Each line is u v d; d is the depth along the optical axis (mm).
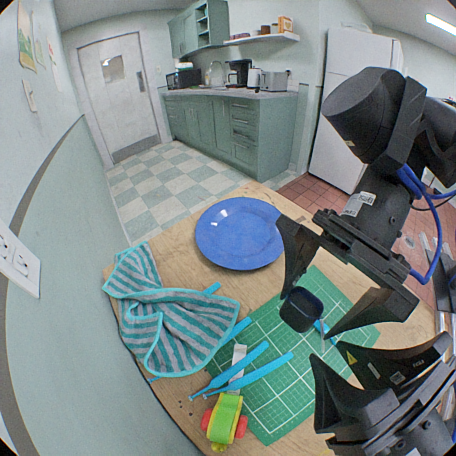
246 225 452
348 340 246
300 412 175
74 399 80
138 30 1369
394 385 60
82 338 174
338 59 933
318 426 75
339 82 1075
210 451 136
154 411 181
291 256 156
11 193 135
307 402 185
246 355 247
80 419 63
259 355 253
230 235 433
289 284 179
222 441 124
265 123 1375
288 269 168
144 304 321
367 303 108
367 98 70
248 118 1401
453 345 132
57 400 59
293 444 135
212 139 1990
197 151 2518
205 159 2310
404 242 1207
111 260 581
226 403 181
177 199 1749
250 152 1632
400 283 71
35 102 250
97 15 774
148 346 235
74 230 366
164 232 457
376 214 106
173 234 451
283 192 1737
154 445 105
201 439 153
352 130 94
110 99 1894
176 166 2238
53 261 208
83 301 243
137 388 202
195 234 418
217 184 1882
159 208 1674
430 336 191
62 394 71
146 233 1460
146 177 2117
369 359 92
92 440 50
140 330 278
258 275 363
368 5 584
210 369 240
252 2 913
